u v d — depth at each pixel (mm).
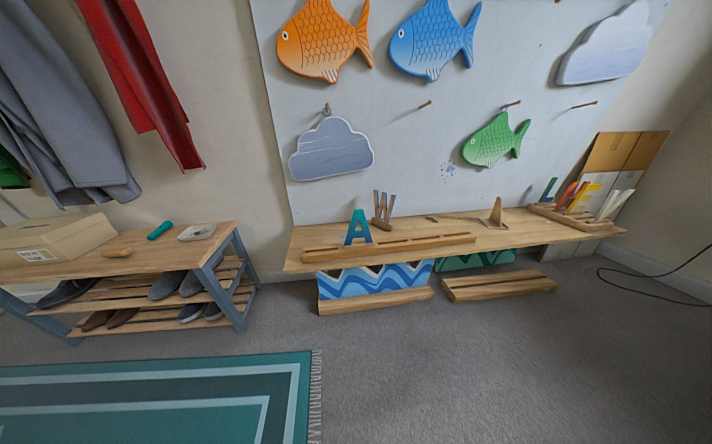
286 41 459
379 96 575
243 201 759
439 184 774
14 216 678
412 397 540
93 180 509
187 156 634
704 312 686
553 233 652
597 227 639
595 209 901
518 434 448
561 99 623
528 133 684
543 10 483
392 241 622
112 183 549
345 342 710
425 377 585
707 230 717
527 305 791
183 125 538
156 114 509
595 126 690
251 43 492
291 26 444
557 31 512
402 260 585
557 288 860
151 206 724
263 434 477
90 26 361
